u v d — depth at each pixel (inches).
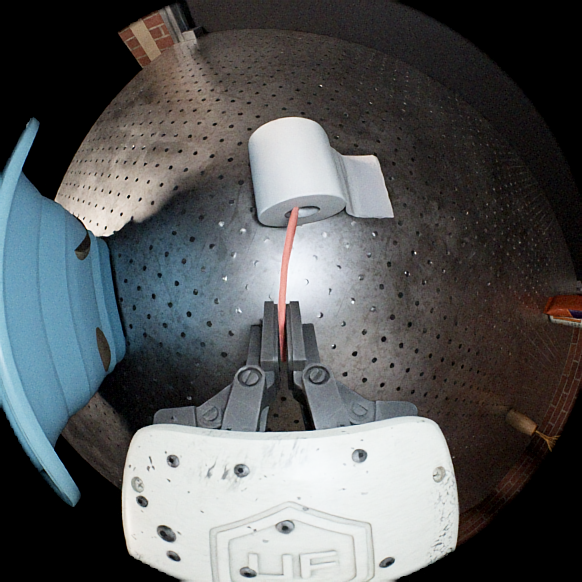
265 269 8.07
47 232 3.27
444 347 8.18
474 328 8.15
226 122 7.85
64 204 7.92
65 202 7.92
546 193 7.27
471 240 8.01
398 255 8.05
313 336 3.95
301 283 8.09
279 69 7.69
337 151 7.91
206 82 7.76
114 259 8.06
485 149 7.77
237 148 7.91
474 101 6.79
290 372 3.44
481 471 8.70
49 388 2.37
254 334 3.99
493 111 6.01
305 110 7.83
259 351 3.66
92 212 7.97
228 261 8.07
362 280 8.08
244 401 2.65
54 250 3.69
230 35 7.41
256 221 8.02
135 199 7.97
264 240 8.40
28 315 2.21
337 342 8.16
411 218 8.00
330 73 7.71
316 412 2.52
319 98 7.79
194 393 8.24
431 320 8.13
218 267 8.07
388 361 8.19
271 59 7.64
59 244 3.95
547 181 5.96
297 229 8.03
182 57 7.51
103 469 8.66
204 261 8.07
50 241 3.46
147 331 8.16
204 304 8.12
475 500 9.17
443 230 8.00
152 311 8.13
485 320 8.14
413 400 8.26
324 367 3.14
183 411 2.67
